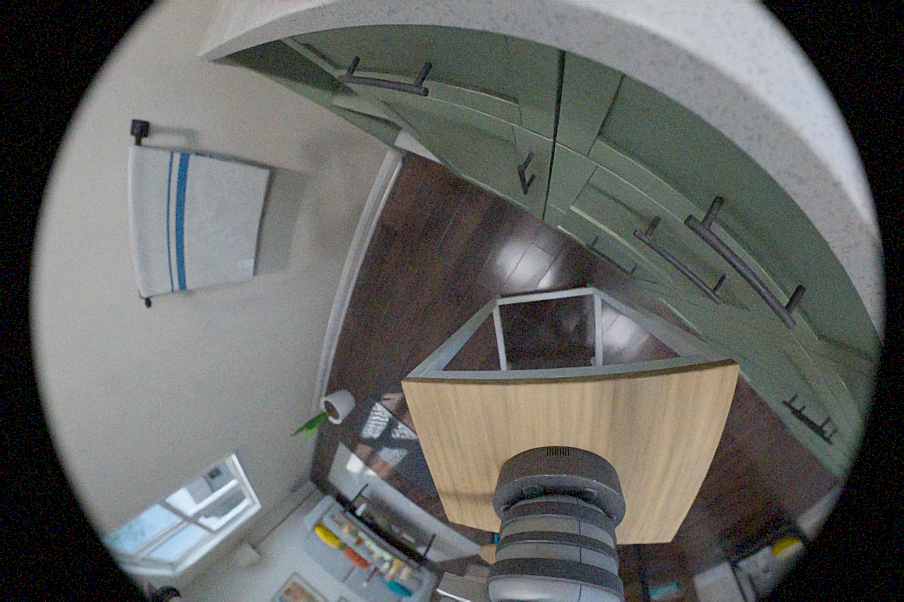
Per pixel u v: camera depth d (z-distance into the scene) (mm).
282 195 642
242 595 1018
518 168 274
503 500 231
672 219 190
